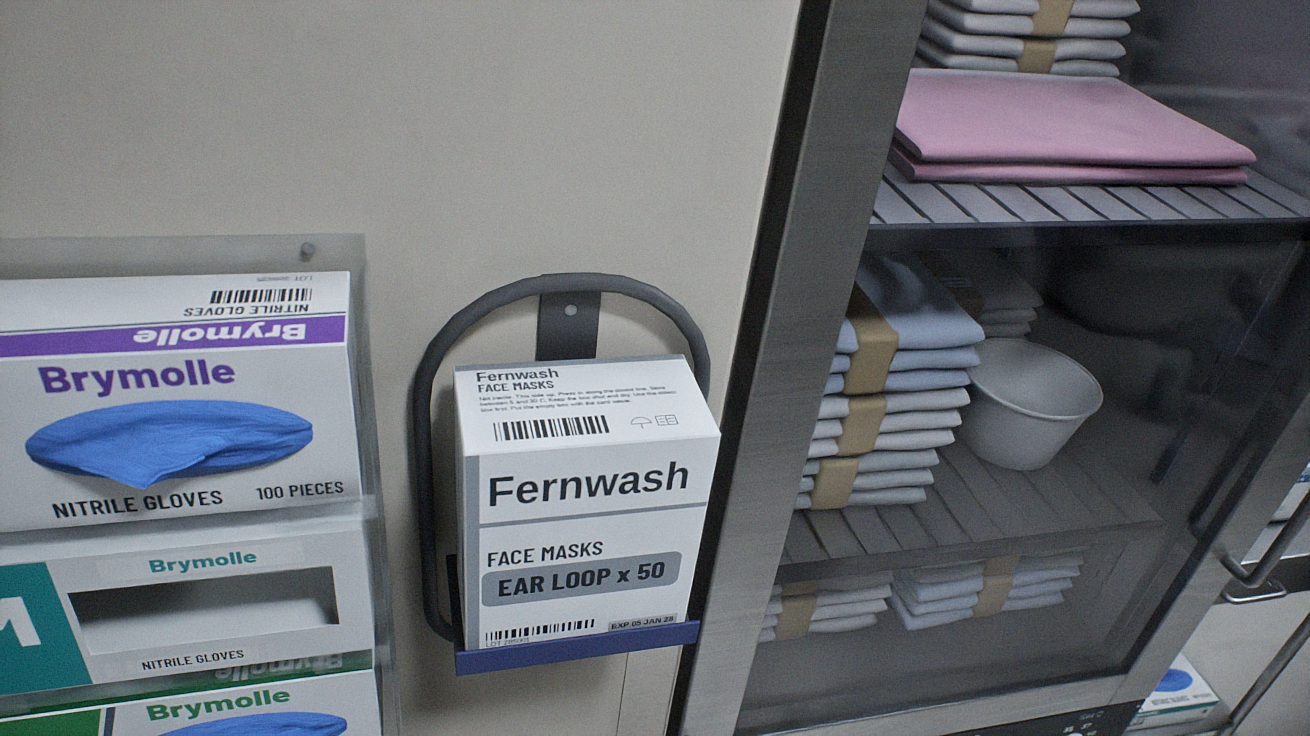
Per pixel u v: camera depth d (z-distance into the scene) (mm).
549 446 527
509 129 521
